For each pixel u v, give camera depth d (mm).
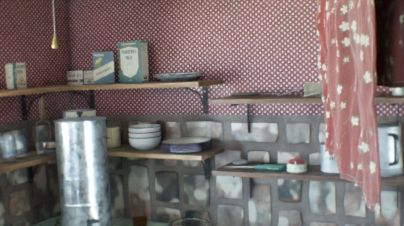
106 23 2574
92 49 2628
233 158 2328
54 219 2555
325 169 1990
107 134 2449
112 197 2651
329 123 966
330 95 784
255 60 2243
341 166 755
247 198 2320
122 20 2529
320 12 974
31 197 2446
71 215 2146
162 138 2480
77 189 2128
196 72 2204
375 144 560
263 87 2239
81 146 2115
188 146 2213
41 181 2496
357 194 2090
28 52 2431
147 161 2540
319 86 2009
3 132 2289
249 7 2230
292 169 2010
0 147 2272
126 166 2599
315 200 2174
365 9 558
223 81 2321
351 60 730
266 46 2214
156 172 2517
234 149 2325
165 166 2496
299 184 2201
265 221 2284
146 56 2366
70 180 2130
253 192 2297
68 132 2110
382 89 2015
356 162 723
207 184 2395
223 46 2304
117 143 2464
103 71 2395
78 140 2111
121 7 2524
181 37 2393
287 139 2204
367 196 597
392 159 1850
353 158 726
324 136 2131
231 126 2321
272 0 2181
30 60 2444
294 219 2221
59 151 2147
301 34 2140
